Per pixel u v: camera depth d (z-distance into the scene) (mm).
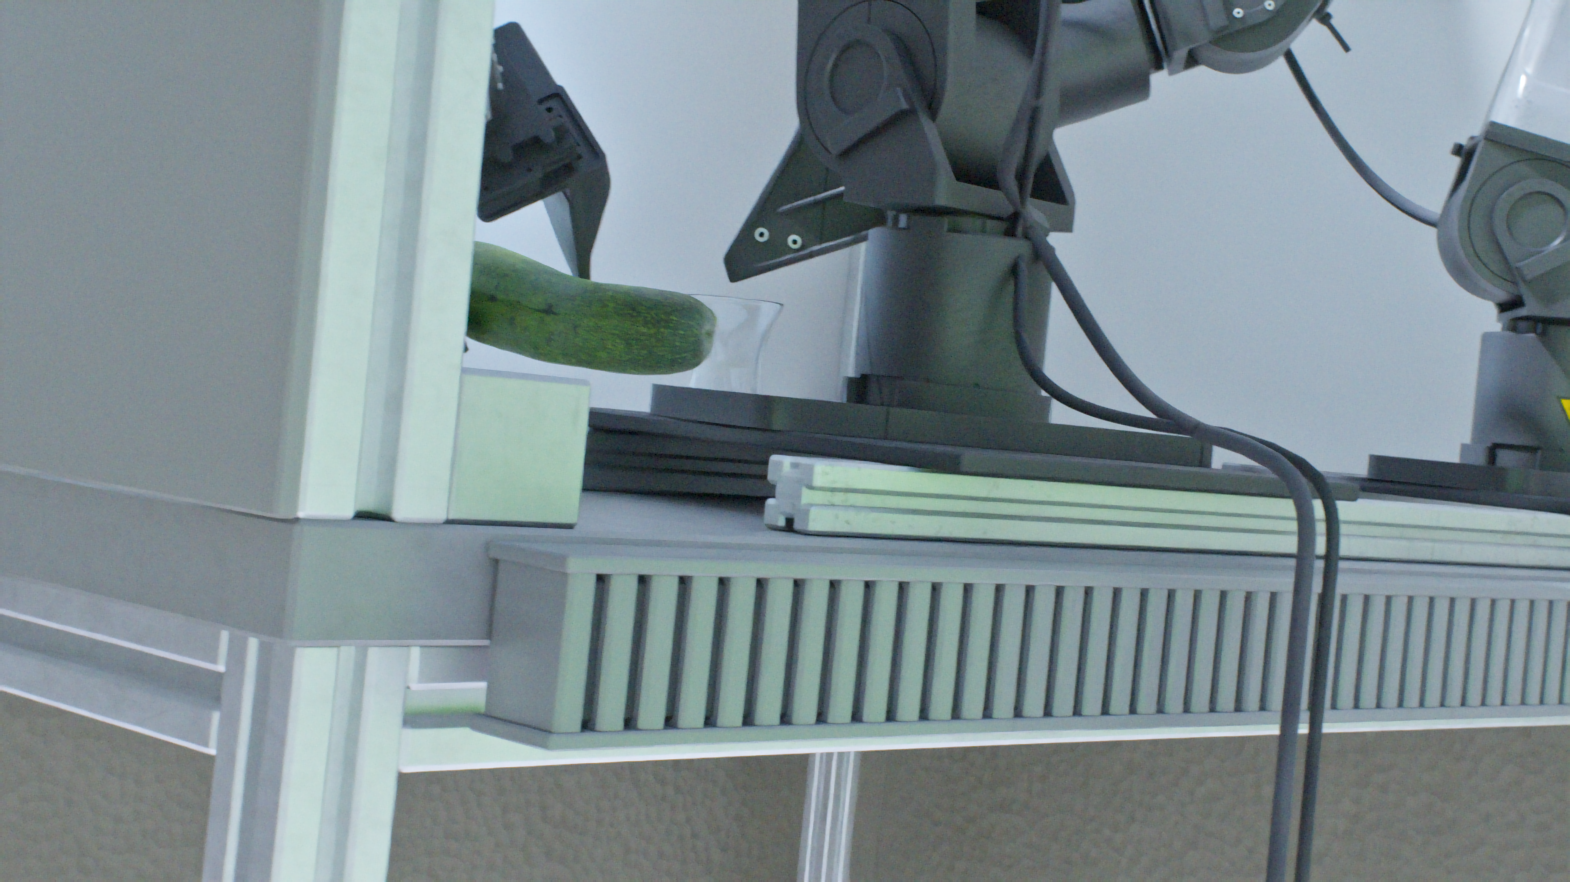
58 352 603
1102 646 689
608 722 564
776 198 1096
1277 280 1751
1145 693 705
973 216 802
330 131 535
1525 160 1064
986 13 844
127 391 579
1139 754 1976
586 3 1789
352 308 542
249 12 551
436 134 555
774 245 1097
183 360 563
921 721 638
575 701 557
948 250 789
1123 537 760
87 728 1628
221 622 556
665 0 1840
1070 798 2022
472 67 560
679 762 1997
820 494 671
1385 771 1819
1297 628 705
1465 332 1644
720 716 590
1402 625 796
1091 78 1091
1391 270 1686
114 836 1649
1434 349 1660
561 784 1912
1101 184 1868
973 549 694
